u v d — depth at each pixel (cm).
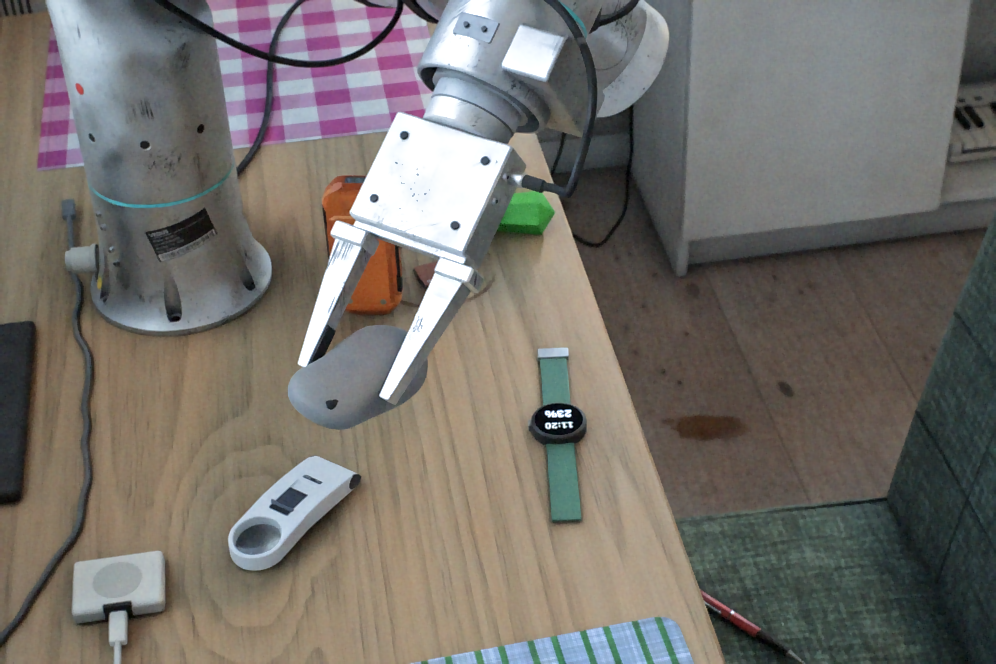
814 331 258.4
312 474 124.7
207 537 122.4
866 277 269.0
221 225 139.9
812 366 251.7
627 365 253.3
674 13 249.1
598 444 129.0
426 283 145.9
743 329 259.3
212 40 132.4
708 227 263.2
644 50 128.0
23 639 115.1
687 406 245.3
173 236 137.6
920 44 248.8
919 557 155.9
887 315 261.0
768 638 146.8
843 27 244.8
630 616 115.0
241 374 137.2
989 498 141.7
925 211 268.5
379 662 112.4
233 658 113.1
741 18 241.0
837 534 159.0
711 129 251.9
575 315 142.0
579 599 116.4
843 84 250.9
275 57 136.0
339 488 123.8
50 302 146.0
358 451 129.3
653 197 280.1
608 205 287.8
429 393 134.5
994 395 141.0
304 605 116.8
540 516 123.0
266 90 173.2
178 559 120.7
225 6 189.5
